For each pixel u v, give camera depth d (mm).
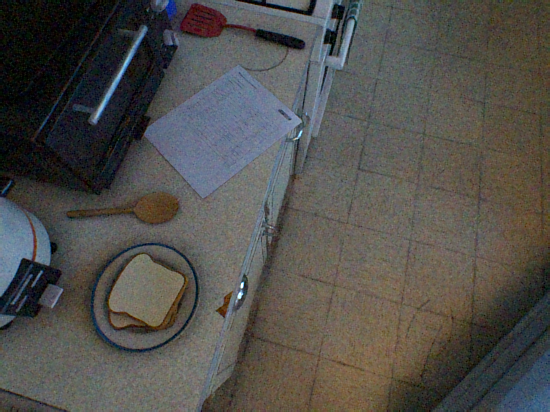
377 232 1601
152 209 654
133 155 705
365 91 1912
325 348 1409
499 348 1286
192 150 708
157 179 684
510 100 1897
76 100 511
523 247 1578
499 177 1715
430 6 2171
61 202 664
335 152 1762
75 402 536
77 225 646
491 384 1230
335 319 1453
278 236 1590
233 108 750
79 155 546
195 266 619
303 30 841
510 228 1613
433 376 1373
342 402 1336
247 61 802
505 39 2069
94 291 582
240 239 639
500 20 2129
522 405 1117
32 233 554
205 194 670
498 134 1812
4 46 529
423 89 1921
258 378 1365
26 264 513
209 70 791
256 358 1393
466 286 1509
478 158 1755
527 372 1155
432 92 1913
